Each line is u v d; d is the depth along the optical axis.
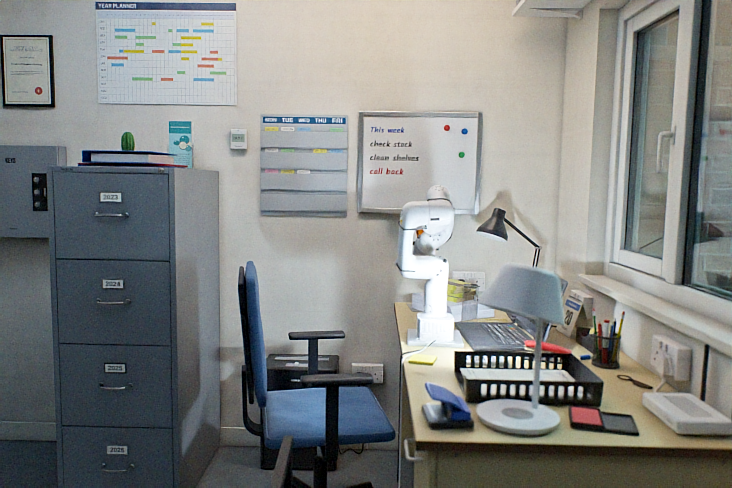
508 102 2.734
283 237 2.823
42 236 2.763
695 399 1.475
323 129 2.761
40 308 2.888
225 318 2.870
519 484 1.313
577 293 2.373
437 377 1.719
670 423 1.373
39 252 2.860
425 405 1.457
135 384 2.267
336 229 2.813
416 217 1.986
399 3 2.702
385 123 2.745
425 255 2.293
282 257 2.833
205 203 2.587
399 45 2.720
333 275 2.835
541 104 2.731
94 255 2.221
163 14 2.728
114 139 2.796
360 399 2.276
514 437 1.320
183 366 2.326
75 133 2.798
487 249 2.805
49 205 2.206
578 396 1.528
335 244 2.820
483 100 2.736
